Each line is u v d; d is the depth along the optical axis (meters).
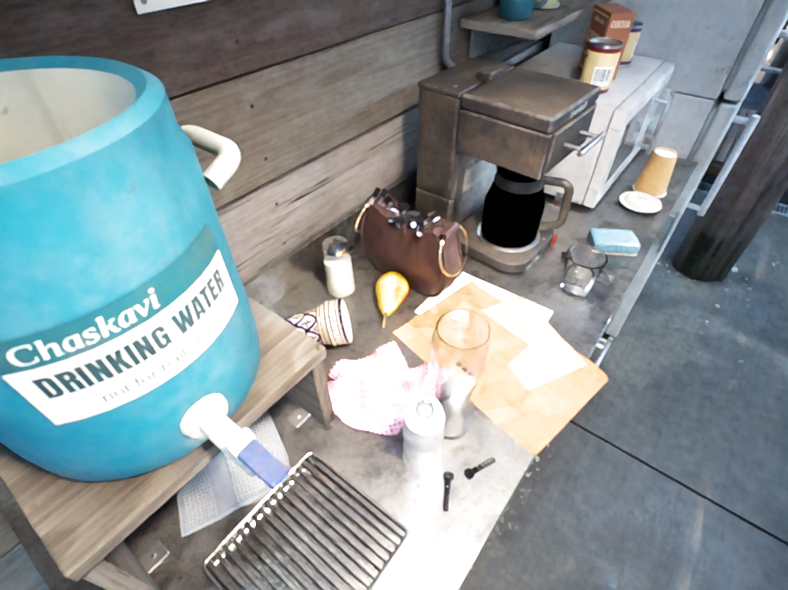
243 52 0.646
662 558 1.366
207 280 0.398
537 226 0.978
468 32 1.095
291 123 0.773
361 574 0.546
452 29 1.033
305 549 0.568
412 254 0.877
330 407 0.694
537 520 1.449
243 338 0.487
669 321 2.088
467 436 0.703
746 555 1.370
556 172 1.159
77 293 0.301
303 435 0.706
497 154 0.824
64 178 0.268
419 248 0.859
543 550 1.384
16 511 0.625
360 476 0.658
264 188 0.789
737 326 2.062
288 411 0.738
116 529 0.422
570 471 1.567
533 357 0.814
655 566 1.350
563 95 0.793
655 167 1.174
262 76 0.688
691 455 1.607
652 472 1.562
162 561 0.578
